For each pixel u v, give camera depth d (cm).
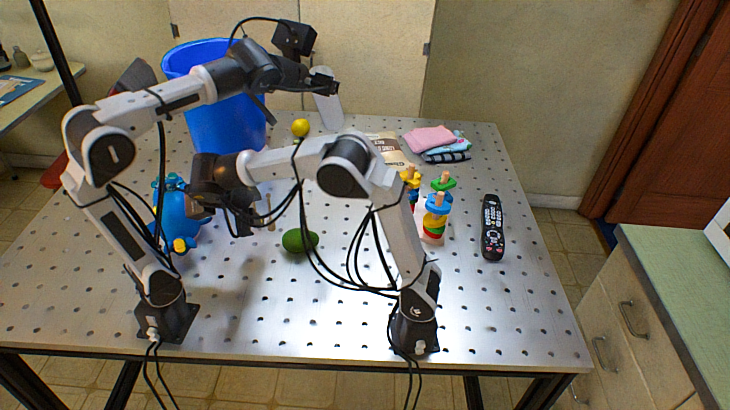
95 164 53.1
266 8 137.1
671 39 182.6
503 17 187.5
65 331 80.1
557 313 89.6
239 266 93.9
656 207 237.0
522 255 101.7
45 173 182.2
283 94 157.0
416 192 107.9
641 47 192.6
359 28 140.0
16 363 90.3
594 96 209.6
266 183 116.0
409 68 148.2
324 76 78.9
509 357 81.2
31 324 79.8
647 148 213.4
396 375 170.9
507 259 100.4
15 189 239.0
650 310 98.8
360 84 153.0
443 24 190.8
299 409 158.4
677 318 89.1
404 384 168.2
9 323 79.6
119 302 84.9
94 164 53.0
